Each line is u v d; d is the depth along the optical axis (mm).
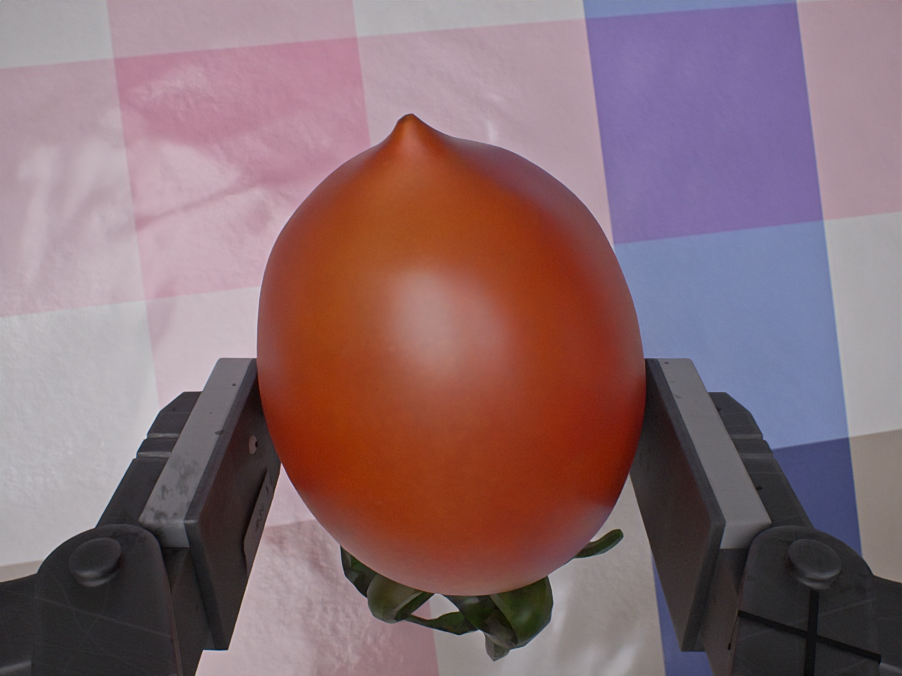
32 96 202
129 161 205
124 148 205
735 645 69
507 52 216
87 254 204
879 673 74
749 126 225
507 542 95
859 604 73
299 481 100
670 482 101
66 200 203
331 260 88
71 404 203
